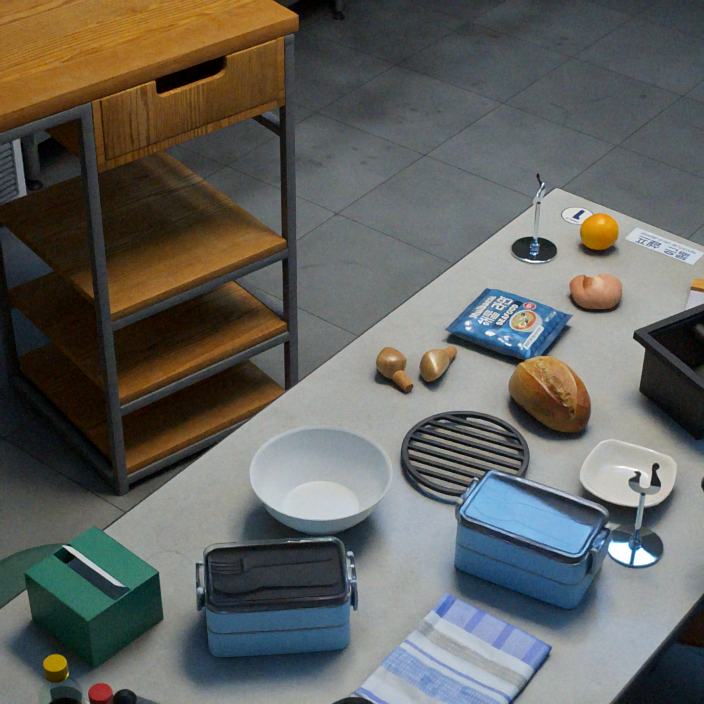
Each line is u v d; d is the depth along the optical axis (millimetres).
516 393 2464
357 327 3942
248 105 3129
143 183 3565
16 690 2033
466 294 2743
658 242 2877
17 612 2143
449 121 4765
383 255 4194
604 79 4995
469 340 2615
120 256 3334
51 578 2071
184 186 3556
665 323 2491
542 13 5369
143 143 3009
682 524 2294
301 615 2048
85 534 2137
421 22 5300
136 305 3205
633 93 4924
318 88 4922
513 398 2488
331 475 2344
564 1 5449
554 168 4556
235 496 2333
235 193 4431
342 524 2203
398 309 2706
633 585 2196
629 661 2085
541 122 4768
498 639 2093
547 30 5266
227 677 2058
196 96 3035
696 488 2355
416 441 2416
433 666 2060
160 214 3464
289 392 2526
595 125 4759
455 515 2210
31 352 3744
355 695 2008
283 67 3141
